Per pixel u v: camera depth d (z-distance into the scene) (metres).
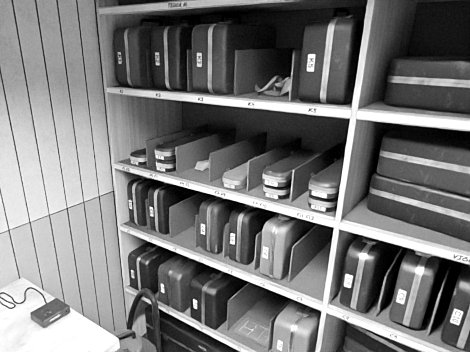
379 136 1.448
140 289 2.156
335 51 1.165
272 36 1.647
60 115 1.731
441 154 1.152
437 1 1.371
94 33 1.768
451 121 1.015
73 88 1.750
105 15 1.712
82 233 1.991
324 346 1.559
